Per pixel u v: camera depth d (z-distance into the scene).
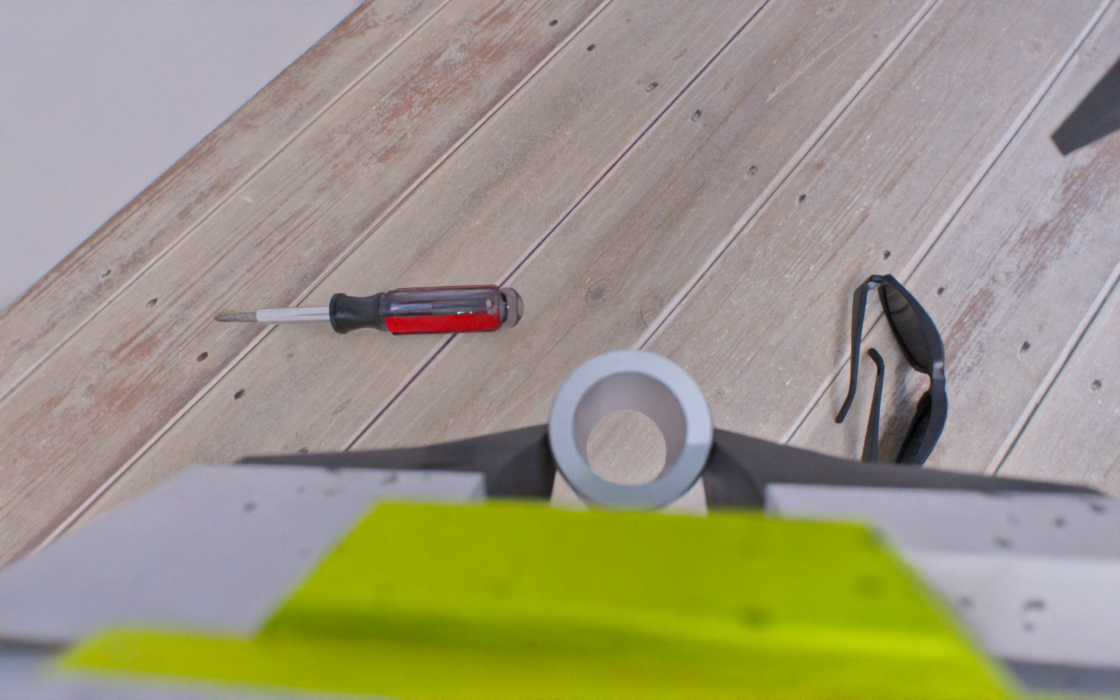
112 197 0.413
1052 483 0.060
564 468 0.093
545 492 0.102
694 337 0.378
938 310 0.377
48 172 0.370
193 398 0.377
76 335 0.394
